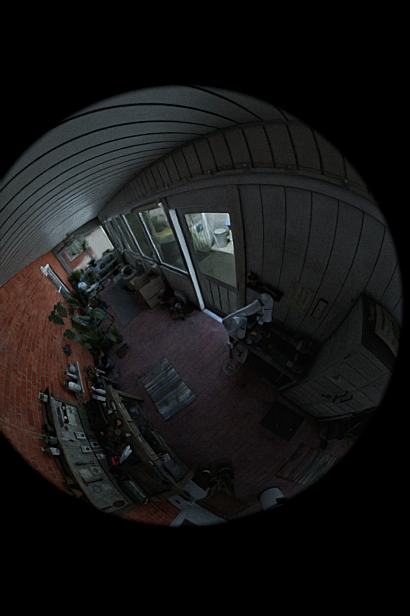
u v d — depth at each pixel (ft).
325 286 2.248
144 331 10.027
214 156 1.951
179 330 9.212
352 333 1.344
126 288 14.917
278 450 2.857
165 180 3.571
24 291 4.572
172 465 2.610
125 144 1.179
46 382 3.193
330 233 1.469
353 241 1.044
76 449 1.856
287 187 1.599
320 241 1.794
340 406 1.515
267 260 3.418
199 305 9.405
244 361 6.310
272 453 2.878
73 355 6.608
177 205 4.512
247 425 4.394
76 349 7.424
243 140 1.204
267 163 1.369
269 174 1.618
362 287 1.234
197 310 9.886
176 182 3.379
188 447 4.352
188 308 10.262
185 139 1.655
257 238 3.202
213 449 4.016
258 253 3.518
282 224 2.348
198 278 7.901
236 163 1.810
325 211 1.274
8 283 3.080
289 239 2.456
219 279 6.525
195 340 8.374
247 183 2.162
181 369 7.388
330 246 1.634
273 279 3.657
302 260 2.489
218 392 5.970
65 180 1.265
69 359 5.933
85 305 12.254
